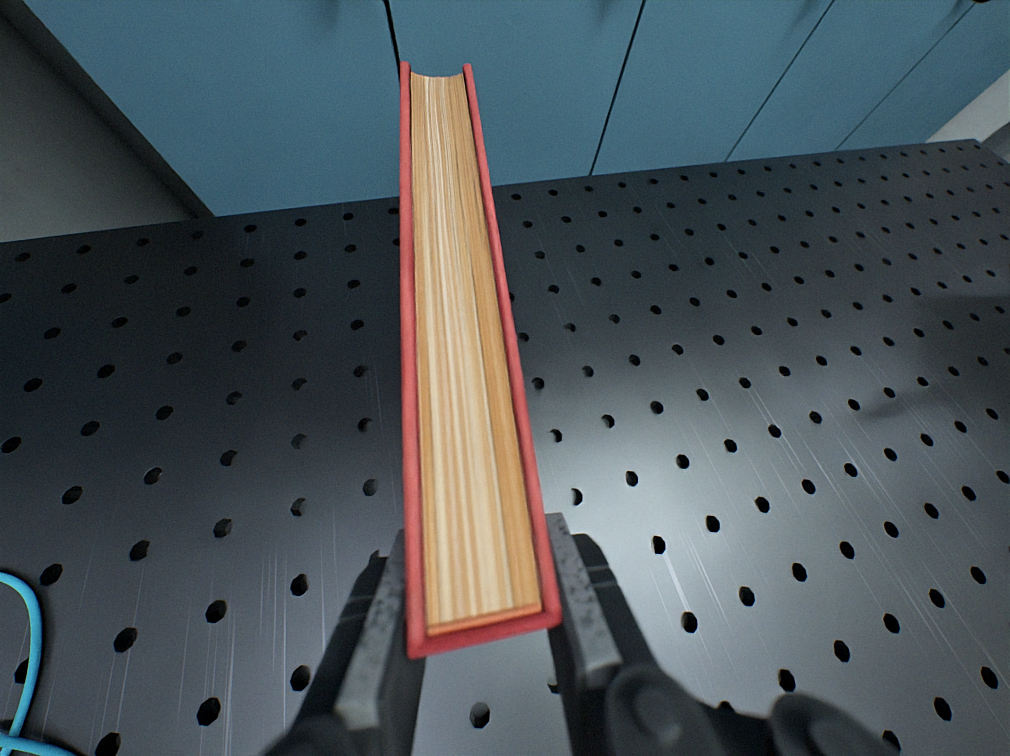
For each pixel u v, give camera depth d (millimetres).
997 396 338
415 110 121
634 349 323
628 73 462
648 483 266
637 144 570
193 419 256
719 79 507
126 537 218
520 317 327
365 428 276
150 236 331
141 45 312
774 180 478
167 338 284
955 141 593
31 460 233
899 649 229
